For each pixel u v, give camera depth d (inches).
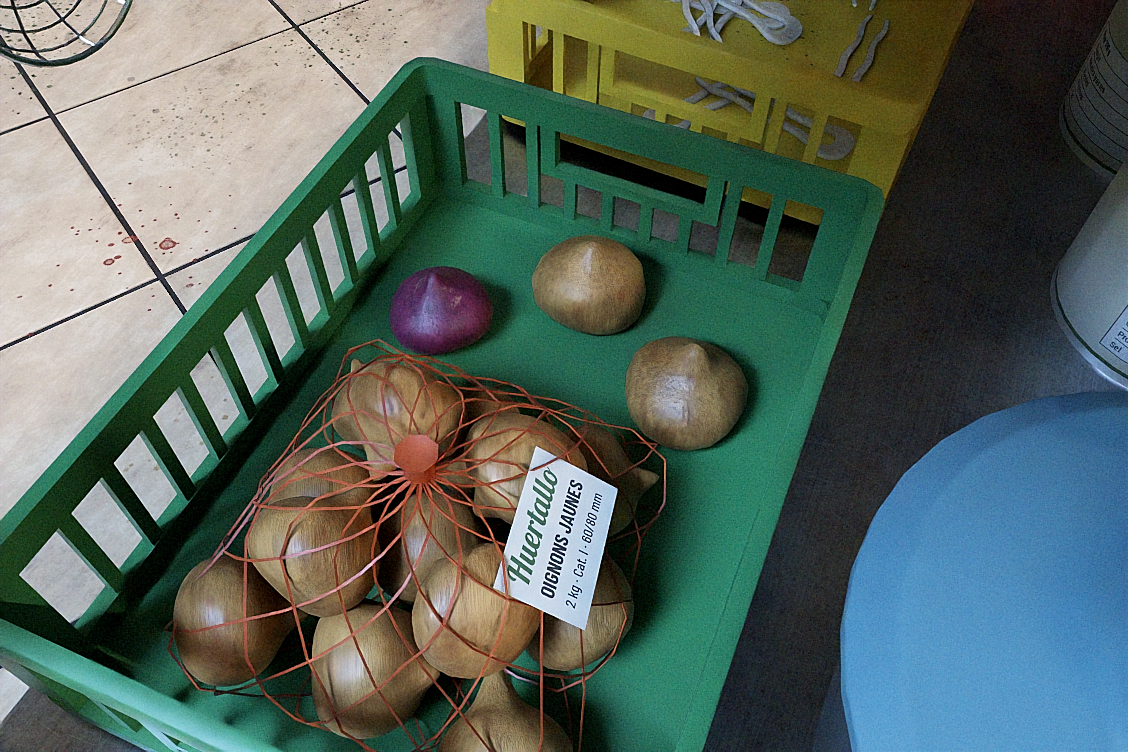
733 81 24.24
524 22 26.06
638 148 22.58
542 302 23.05
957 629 12.34
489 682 16.81
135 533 31.12
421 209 26.12
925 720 11.75
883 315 24.95
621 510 18.86
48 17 47.57
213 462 20.84
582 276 22.40
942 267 25.99
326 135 42.83
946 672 12.04
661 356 21.29
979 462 13.96
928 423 22.97
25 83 44.56
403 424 17.44
